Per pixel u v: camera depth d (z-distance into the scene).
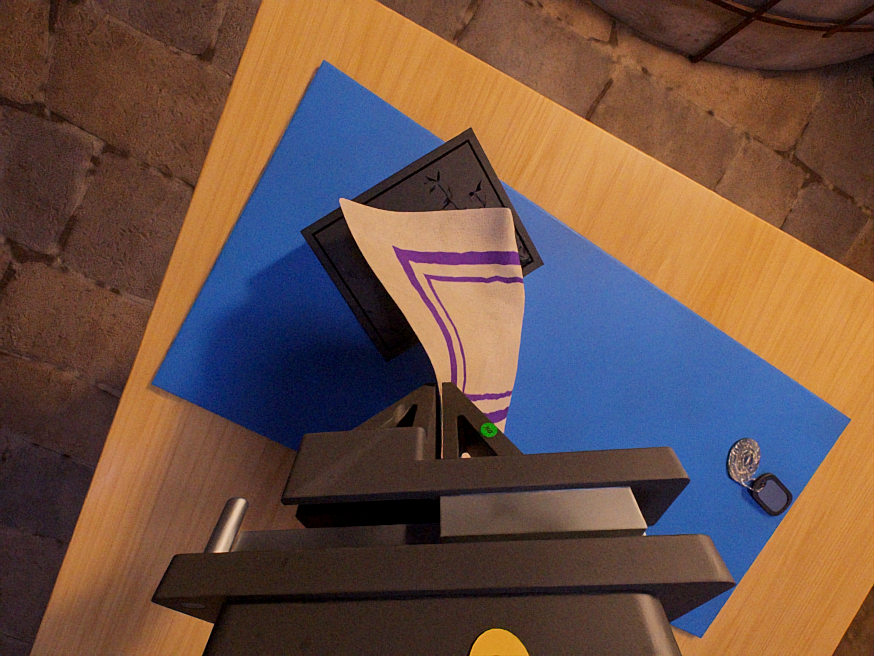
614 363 0.273
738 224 0.273
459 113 0.237
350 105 0.225
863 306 0.297
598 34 0.931
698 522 0.304
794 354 0.296
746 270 0.279
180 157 0.855
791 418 0.300
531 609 0.057
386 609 0.059
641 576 0.056
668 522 0.300
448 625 0.057
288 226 0.231
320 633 0.058
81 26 0.795
